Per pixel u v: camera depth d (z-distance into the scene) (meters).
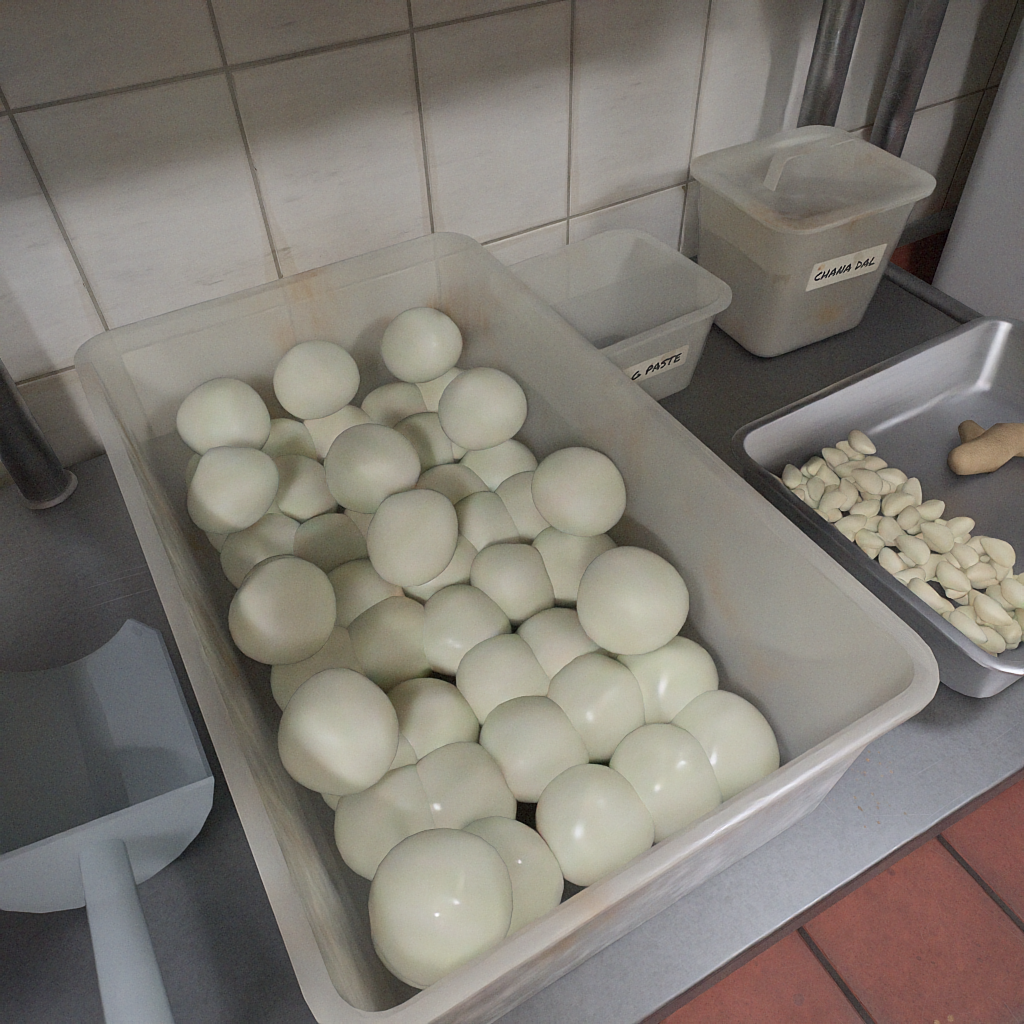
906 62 0.902
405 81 0.716
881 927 0.717
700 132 0.901
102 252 0.685
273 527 0.615
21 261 0.660
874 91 0.988
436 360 0.684
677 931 0.475
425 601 0.592
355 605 0.568
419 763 0.492
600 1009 0.450
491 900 0.384
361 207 0.767
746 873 0.496
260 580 0.503
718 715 0.493
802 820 0.516
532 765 0.486
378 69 0.699
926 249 1.236
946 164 1.136
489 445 0.637
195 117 0.655
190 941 0.480
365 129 0.725
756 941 0.471
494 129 0.783
